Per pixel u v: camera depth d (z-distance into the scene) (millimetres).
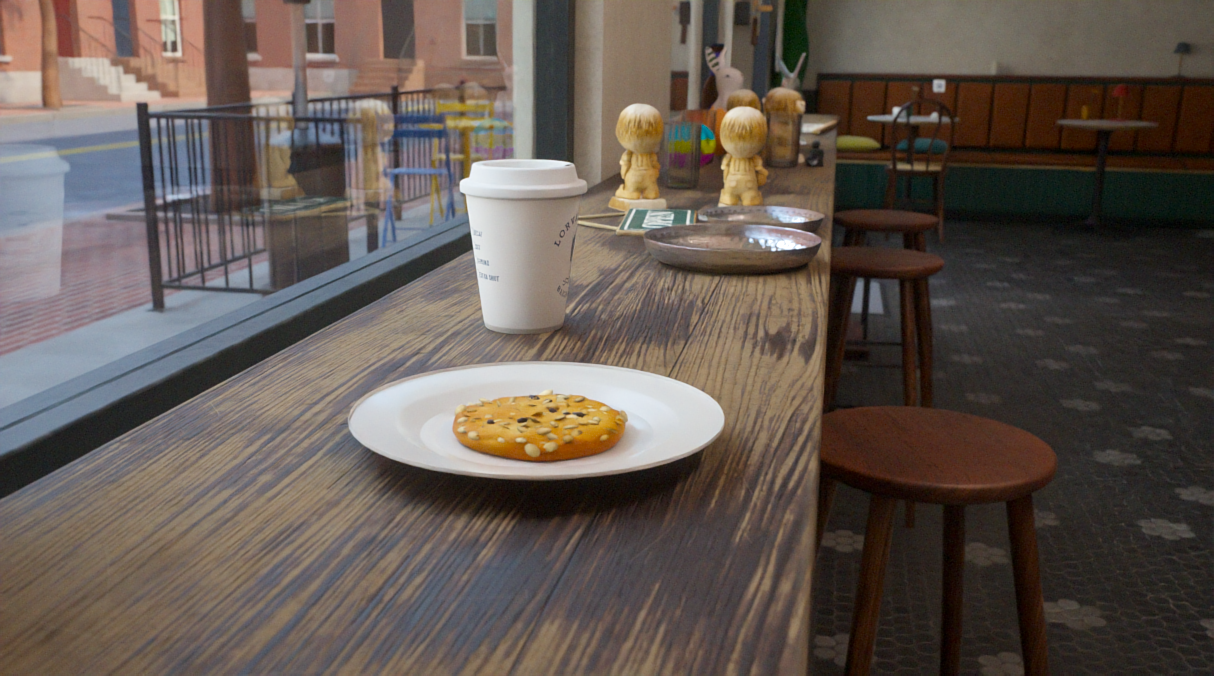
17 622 428
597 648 413
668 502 548
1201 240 7639
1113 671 2266
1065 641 2379
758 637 422
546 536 508
